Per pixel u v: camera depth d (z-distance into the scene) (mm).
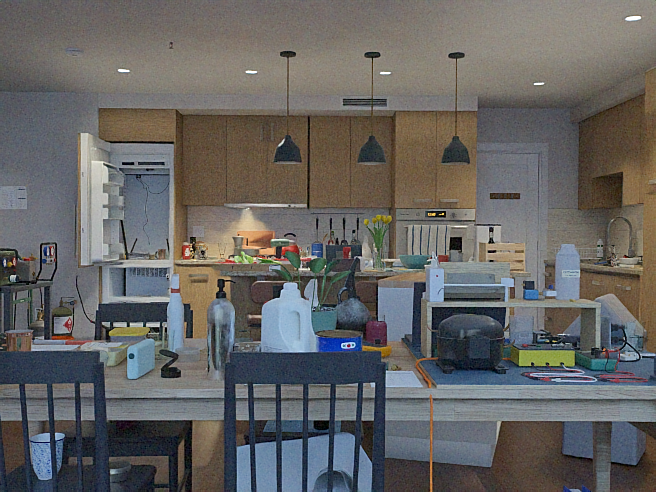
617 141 6723
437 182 7097
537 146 7723
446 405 2054
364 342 2567
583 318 2499
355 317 2704
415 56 5525
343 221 7661
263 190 7415
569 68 5905
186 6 4345
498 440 4209
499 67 5876
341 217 7722
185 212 7590
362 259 5141
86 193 6357
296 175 7417
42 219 7024
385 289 3859
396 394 1991
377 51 5379
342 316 2711
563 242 7757
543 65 5803
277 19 4594
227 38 5046
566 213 7753
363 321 2712
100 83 6587
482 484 3466
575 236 7758
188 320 3040
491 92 6902
